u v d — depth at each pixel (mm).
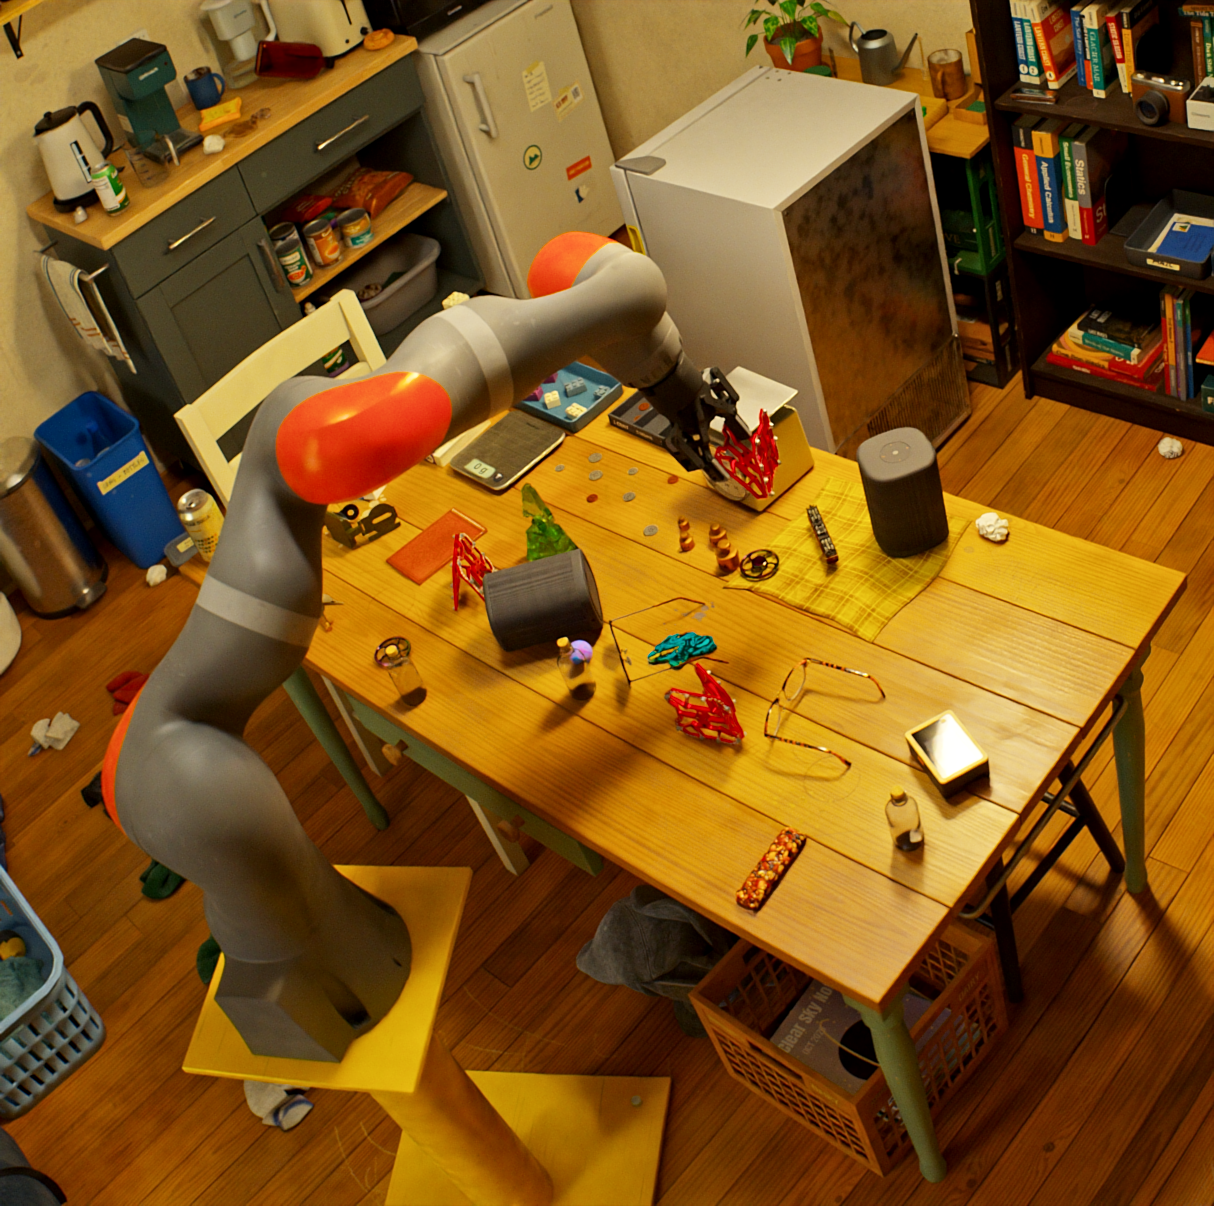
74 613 3544
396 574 2305
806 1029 2257
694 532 2260
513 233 4171
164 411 3670
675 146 3063
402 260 4322
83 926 2694
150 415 3782
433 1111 1823
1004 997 2289
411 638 2177
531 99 4112
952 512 2187
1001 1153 2056
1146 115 2892
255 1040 1571
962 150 3198
